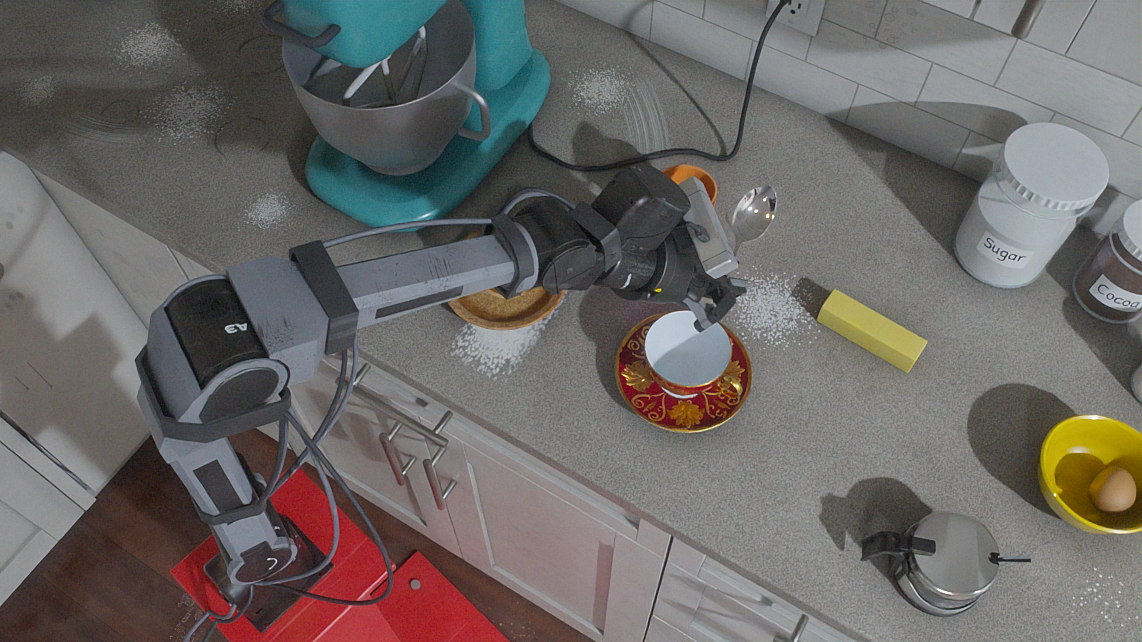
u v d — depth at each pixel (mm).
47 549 1835
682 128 1303
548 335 1140
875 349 1117
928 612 970
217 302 655
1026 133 1075
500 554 1679
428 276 719
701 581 1186
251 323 652
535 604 1895
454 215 1229
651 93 1336
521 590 1769
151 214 1230
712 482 1047
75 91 1338
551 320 1150
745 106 1218
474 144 1236
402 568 1918
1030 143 1067
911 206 1237
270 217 1227
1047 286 1175
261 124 1307
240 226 1220
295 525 1014
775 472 1053
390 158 1121
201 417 646
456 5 1137
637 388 1094
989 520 1025
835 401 1097
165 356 654
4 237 1420
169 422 650
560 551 1457
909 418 1086
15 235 1436
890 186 1253
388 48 1015
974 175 1254
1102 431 1030
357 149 1109
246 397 657
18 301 1499
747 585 1133
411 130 1081
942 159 1263
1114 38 672
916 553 948
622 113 1317
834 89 1272
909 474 1052
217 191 1249
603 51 1376
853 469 1055
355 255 1198
